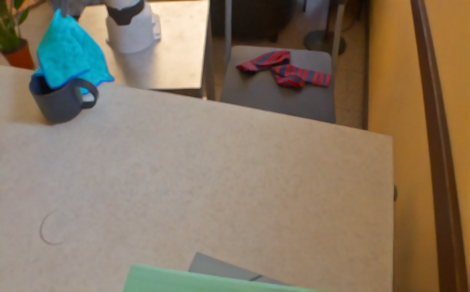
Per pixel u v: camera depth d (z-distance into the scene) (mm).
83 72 652
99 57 765
